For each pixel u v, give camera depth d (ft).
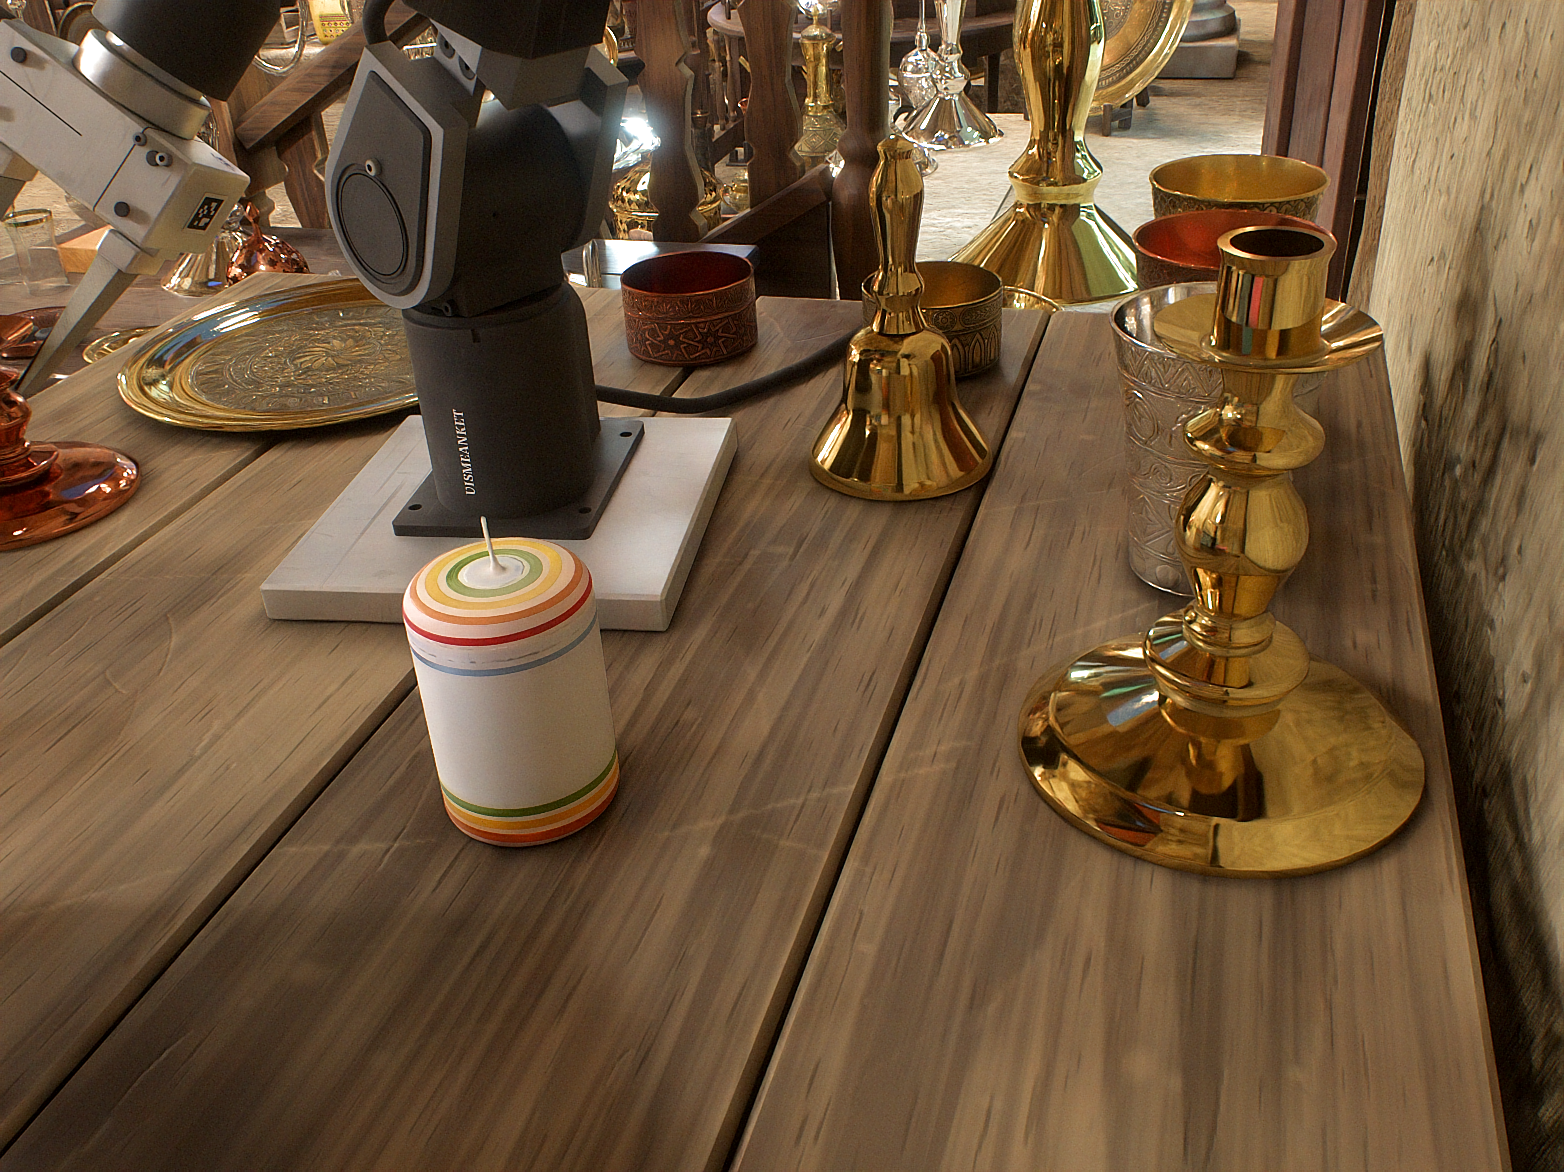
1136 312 1.686
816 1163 1.062
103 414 2.388
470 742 1.319
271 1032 1.201
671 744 1.515
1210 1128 1.069
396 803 1.455
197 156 1.925
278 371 2.493
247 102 6.259
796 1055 1.150
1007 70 12.147
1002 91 12.246
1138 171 7.807
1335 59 4.894
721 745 1.509
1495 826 1.528
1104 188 7.562
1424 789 1.385
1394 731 1.409
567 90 1.578
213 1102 1.142
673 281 2.567
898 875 1.323
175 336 2.628
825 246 5.775
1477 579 1.770
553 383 1.777
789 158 5.644
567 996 1.218
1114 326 1.597
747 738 1.517
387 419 2.303
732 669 1.630
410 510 1.867
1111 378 2.282
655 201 5.902
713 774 1.467
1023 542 1.844
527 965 1.251
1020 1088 1.110
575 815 1.381
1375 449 2.015
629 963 1.246
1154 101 9.177
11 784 1.519
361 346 2.577
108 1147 1.110
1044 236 6.191
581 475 1.869
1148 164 7.916
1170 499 1.634
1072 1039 1.148
